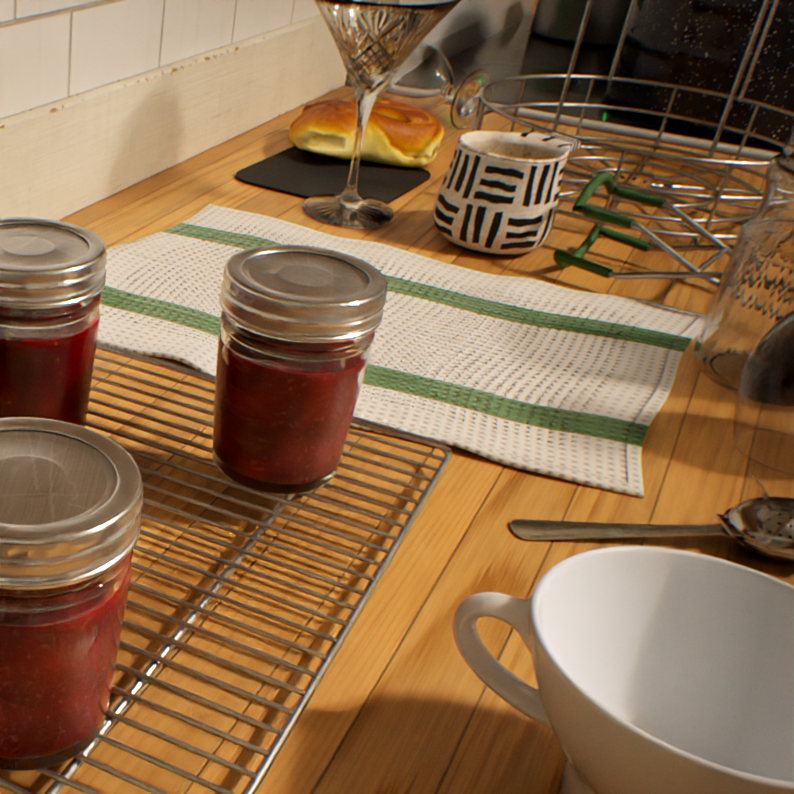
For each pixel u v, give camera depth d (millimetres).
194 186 994
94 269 497
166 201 954
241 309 485
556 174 843
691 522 565
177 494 527
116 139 932
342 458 600
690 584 407
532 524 551
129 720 398
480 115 1012
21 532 314
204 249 852
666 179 1066
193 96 1029
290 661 458
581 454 612
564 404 665
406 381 680
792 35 1144
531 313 782
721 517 547
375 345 722
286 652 462
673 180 1098
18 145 812
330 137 1048
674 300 824
